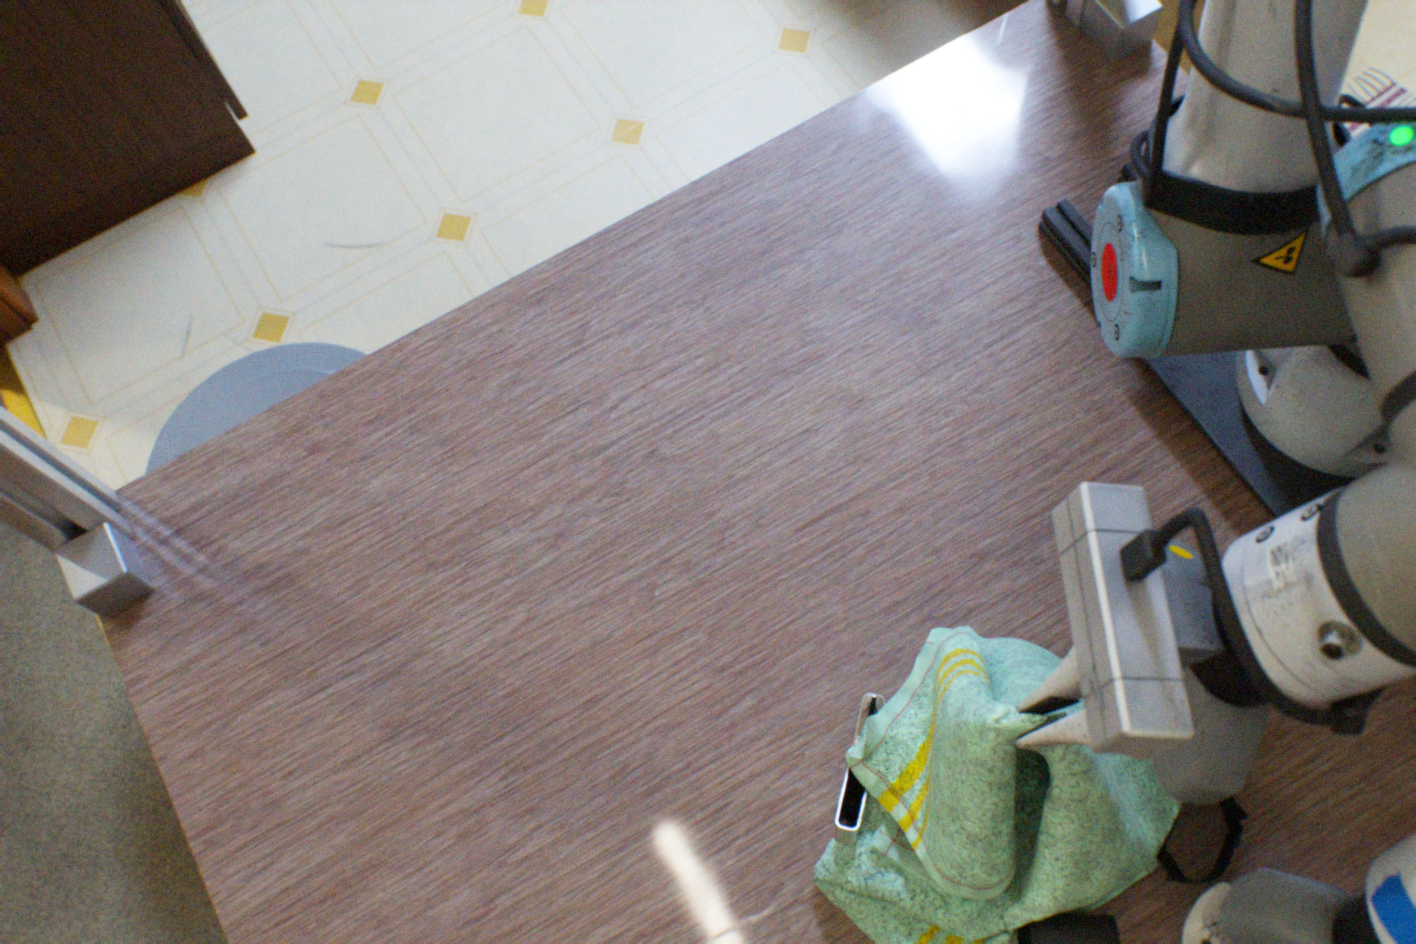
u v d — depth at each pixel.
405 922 0.730
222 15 2.120
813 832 0.733
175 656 0.801
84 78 1.736
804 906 0.718
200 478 0.848
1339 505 0.403
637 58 2.024
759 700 0.765
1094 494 0.446
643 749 0.758
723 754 0.754
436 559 0.814
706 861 0.731
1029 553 0.788
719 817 0.740
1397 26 1.944
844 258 0.878
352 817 0.755
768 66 2.000
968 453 0.816
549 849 0.740
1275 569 0.416
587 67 2.024
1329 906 0.476
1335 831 0.713
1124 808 0.640
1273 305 0.618
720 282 0.878
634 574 0.801
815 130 0.921
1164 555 0.419
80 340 1.894
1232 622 0.394
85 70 1.727
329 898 0.738
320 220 1.947
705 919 0.719
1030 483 0.806
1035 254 0.869
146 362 1.871
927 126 0.916
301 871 0.745
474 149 1.978
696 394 0.846
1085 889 0.619
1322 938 0.465
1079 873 0.608
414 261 1.906
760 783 0.746
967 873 0.636
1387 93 1.894
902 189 0.897
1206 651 0.439
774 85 1.985
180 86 1.830
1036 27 0.943
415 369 0.868
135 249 1.950
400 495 0.833
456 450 0.843
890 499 0.808
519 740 0.765
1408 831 0.711
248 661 0.797
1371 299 0.401
